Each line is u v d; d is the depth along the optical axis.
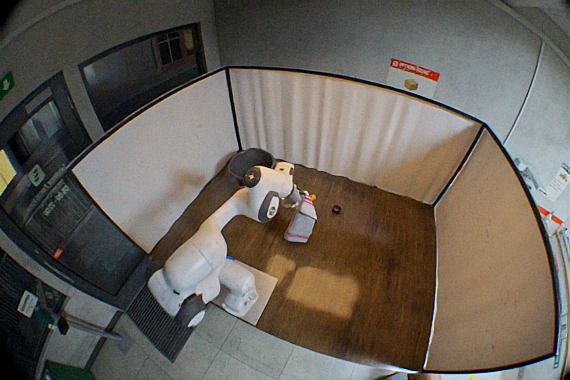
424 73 1.194
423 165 1.268
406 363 0.676
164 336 1.352
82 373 0.557
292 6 1.239
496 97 0.946
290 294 1.011
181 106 1.097
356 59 1.383
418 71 1.209
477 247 0.719
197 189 1.501
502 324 0.335
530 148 0.937
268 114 1.519
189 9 1.206
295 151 1.685
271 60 1.690
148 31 0.998
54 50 0.380
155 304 1.572
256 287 1.022
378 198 1.501
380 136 1.276
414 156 1.250
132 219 0.957
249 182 0.590
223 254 0.486
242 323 1.563
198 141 1.355
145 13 0.875
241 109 1.595
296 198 0.765
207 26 1.497
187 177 1.348
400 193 1.514
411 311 0.890
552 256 0.218
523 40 0.478
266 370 1.255
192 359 1.245
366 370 1.215
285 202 1.474
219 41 1.712
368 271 1.095
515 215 0.494
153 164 1.027
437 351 0.626
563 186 0.748
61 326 0.526
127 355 1.081
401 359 0.699
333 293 1.011
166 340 1.327
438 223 1.282
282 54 1.606
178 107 1.080
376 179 1.552
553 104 0.544
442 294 0.870
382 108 1.135
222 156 1.706
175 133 1.131
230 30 1.581
